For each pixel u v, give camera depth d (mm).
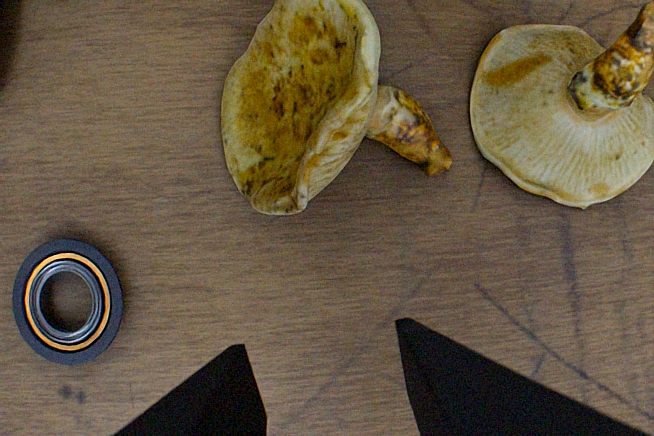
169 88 180
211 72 185
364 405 182
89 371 158
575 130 196
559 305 207
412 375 63
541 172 205
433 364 57
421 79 206
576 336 207
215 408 54
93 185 168
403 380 187
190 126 180
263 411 68
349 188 193
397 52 205
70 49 171
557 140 197
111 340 155
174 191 176
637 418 209
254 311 177
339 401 180
